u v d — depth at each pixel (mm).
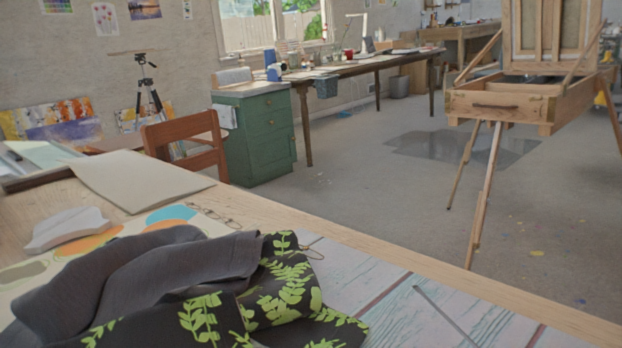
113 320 316
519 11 1810
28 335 367
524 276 1830
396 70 6205
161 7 3623
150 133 1812
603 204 2391
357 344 319
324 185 3075
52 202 699
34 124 3090
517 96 1454
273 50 3927
